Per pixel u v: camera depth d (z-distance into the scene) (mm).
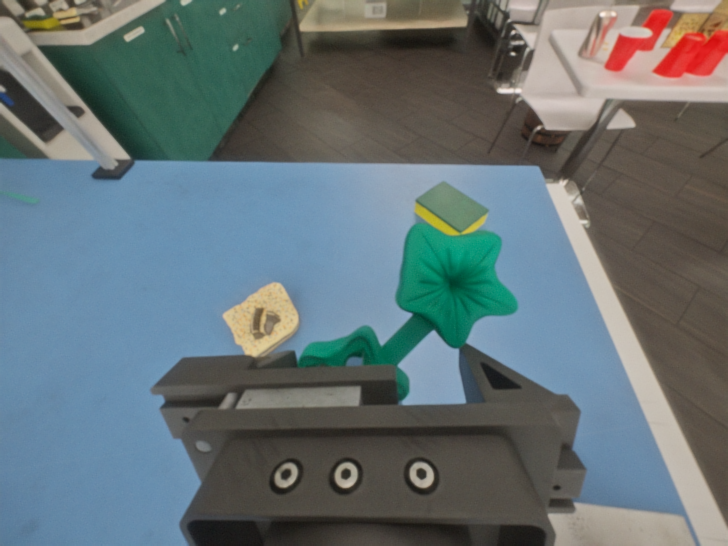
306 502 62
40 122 1166
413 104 2458
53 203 549
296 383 92
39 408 333
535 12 2178
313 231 475
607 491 267
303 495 63
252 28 2456
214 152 2087
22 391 345
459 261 142
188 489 282
